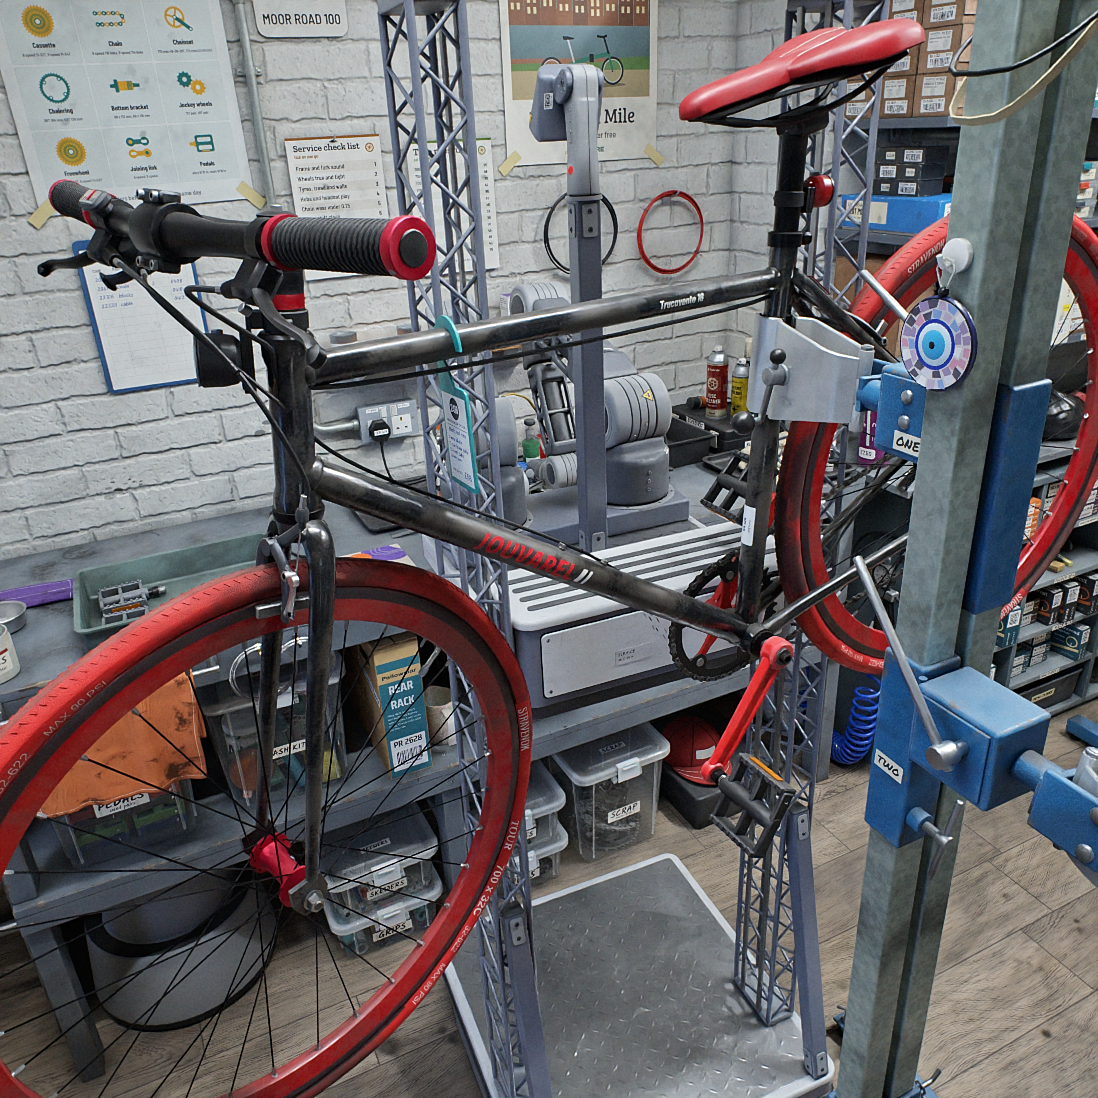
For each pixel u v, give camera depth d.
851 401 0.942
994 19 0.638
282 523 0.820
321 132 1.999
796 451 1.117
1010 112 0.642
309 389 0.790
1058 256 0.722
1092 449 1.439
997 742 0.761
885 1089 1.139
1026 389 0.756
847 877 2.317
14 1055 1.968
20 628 1.722
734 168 2.469
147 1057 1.949
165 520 2.153
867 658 1.335
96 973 2.010
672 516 1.583
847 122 1.151
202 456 2.137
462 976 1.884
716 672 1.259
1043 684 2.785
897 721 0.880
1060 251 0.721
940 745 0.779
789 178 0.969
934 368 0.732
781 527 1.159
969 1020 1.941
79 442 2.011
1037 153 0.690
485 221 2.221
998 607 0.857
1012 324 0.742
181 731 1.634
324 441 2.253
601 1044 1.730
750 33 2.302
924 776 0.896
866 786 2.625
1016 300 0.734
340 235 0.522
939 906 1.011
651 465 1.540
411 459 2.373
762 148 2.356
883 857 0.953
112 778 1.607
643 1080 1.663
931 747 0.780
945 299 0.708
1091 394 1.399
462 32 0.894
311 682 0.844
